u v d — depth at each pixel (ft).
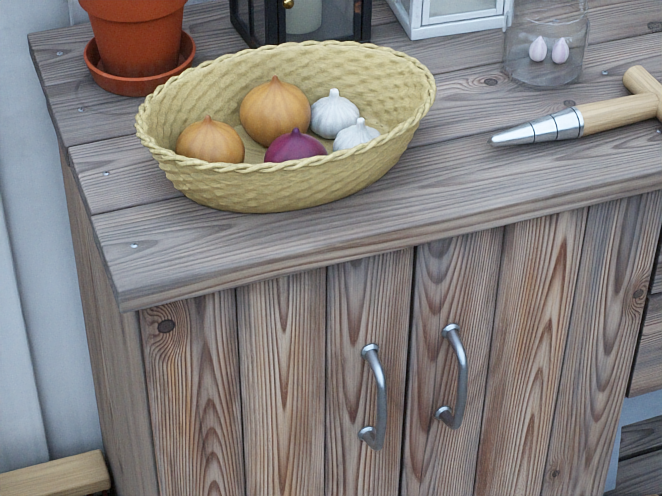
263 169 4.137
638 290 5.017
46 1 5.295
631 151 4.633
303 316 4.492
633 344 5.211
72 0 5.251
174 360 4.412
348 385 4.784
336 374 4.726
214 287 4.194
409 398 4.946
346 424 4.912
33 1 5.276
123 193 4.431
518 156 4.605
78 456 6.600
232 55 4.608
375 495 5.237
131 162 4.560
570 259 4.777
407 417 5.011
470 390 5.038
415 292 4.610
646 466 6.775
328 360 4.668
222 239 4.257
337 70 4.701
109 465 6.632
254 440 4.792
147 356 4.363
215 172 4.174
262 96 4.493
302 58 4.678
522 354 5.013
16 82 5.472
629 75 4.853
